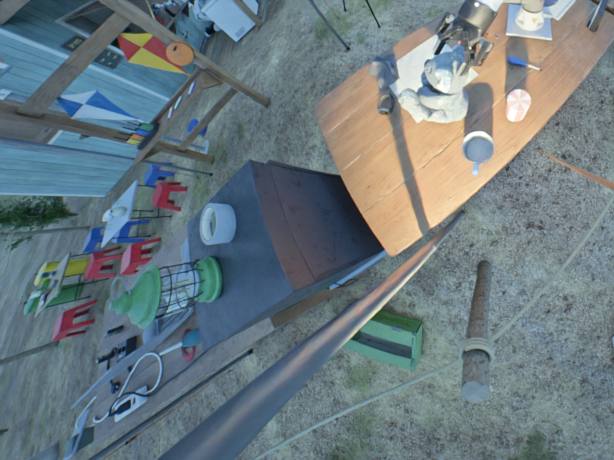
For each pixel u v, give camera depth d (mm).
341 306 677
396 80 734
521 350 569
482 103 690
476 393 139
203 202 828
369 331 535
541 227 1044
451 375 464
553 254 940
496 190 1188
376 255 542
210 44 2222
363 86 734
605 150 1279
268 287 162
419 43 837
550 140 1349
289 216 319
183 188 801
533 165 1264
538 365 491
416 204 518
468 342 278
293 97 1558
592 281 801
